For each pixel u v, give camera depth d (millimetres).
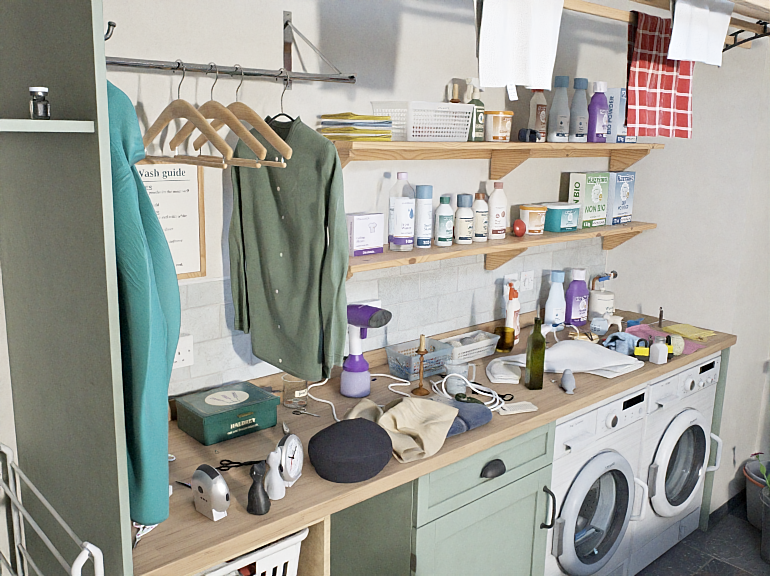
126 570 1327
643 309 3385
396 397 2265
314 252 1726
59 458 1531
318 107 2221
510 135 2854
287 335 1874
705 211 3114
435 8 2475
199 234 2013
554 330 3046
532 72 1527
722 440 3233
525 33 1462
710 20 1840
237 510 1580
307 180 1716
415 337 2684
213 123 1784
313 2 2145
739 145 2977
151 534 1480
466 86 2641
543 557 2344
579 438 2386
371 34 2310
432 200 2622
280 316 1878
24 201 1496
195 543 1452
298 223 1761
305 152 1721
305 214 1739
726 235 3061
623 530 2668
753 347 3294
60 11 1222
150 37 1839
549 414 2187
